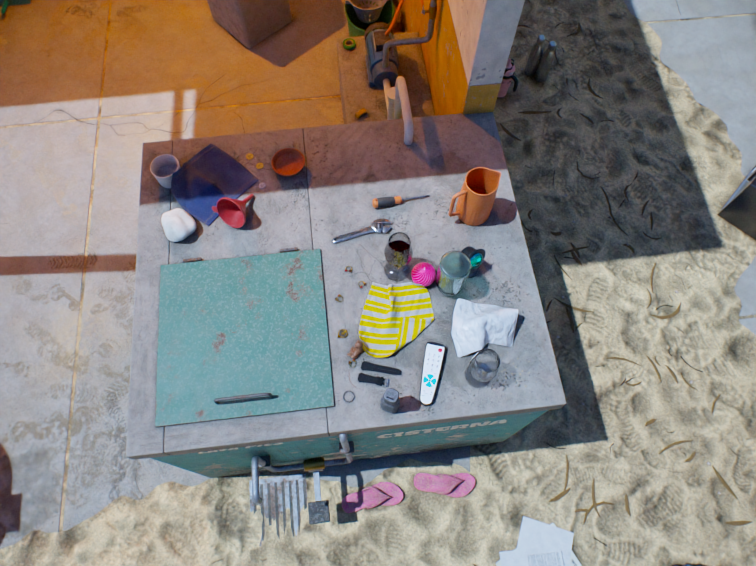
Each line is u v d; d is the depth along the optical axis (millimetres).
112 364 2628
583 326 2722
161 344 1777
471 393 1729
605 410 2559
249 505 2386
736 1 3598
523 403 1718
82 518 2364
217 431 1680
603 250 2887
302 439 1729
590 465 2462
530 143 3144
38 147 3114
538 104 3254
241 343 1780
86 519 2362
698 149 3131
